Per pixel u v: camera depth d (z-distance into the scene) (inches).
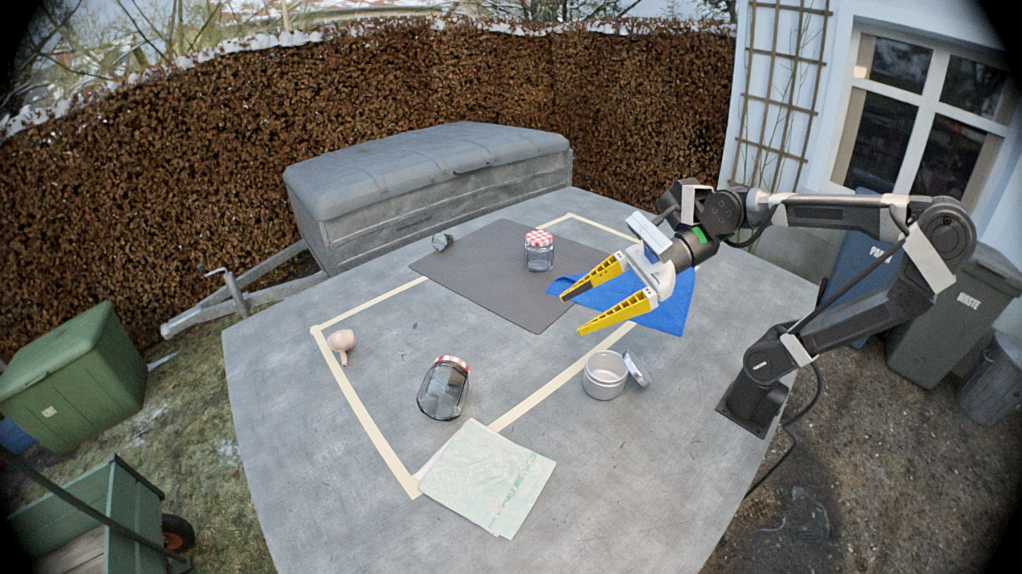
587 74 117.90
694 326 25.93
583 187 144.22
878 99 48.96
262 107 72.85
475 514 15.05
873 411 45.68
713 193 15.98
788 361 14.11
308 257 104.03
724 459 16.50
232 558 32.27
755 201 14.28
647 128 105.15
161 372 60.83
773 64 61.80
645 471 16.70
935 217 6.56
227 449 47.29
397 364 23.95
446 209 61.83
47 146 36.32
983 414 33.18
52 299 47.07
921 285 7.55
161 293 69.51
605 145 121.83
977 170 34.98
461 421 20.10
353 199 48.39
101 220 49.24
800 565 29.14
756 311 26.94
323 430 19.20
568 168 77.01
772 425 17.69
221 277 79.34
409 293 30.92
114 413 45.59
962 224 5.72
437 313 28.50
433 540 14.15
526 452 17.93
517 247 36.78
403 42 86.62
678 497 15.17
